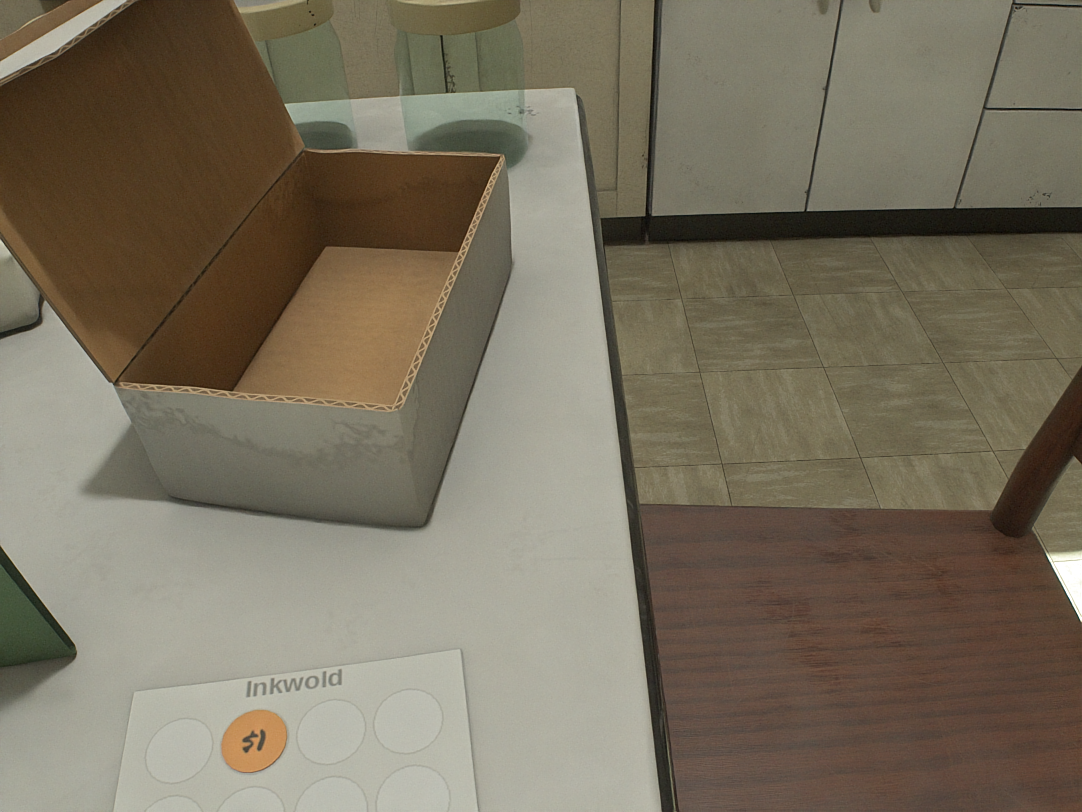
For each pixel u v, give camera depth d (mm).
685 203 1687
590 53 1484
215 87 319
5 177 223
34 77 235
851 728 534
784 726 538
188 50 305
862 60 1486
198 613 257
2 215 221
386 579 266
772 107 1548
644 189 1665
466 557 271
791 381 1468
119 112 268
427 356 266
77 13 253
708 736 535
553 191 453
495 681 237
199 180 305
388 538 278
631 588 260
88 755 221
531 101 548
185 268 293
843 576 625
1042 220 1797
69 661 244
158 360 279
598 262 406
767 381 1470
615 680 236
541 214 435
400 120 534
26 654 239
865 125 1573
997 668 560
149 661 244
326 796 212
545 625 251
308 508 281
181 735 225
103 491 298
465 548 274
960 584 614
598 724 226
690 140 1593
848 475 1297
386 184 384
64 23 245
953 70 1496
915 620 593
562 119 524
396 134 517
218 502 288
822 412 1406
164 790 213
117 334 259
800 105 1546
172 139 293
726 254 1781
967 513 665
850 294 1658
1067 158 1617
